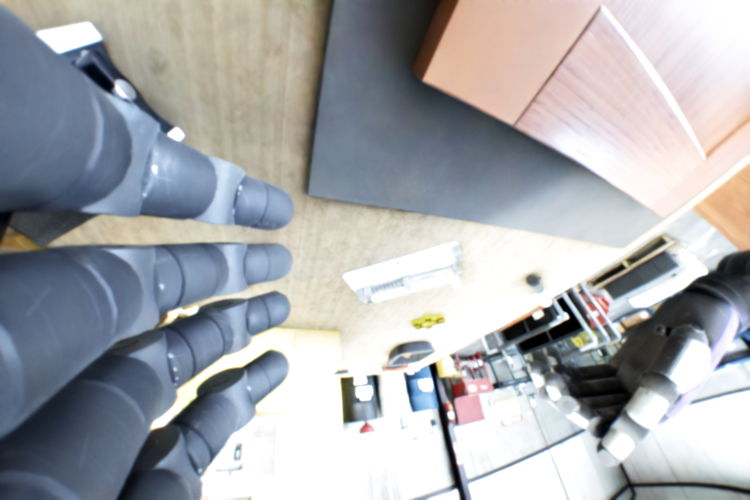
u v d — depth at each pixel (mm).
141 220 139
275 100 100
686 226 2112
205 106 97
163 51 78
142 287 59
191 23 74
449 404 4581
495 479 4310
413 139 119
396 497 3571
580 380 331
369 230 178
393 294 269
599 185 166
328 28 80
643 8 69
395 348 464
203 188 64
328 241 181
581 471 4853
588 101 94
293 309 268
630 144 115
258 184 87
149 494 53
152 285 67
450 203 160
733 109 105
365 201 148
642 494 4442
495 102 91
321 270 212
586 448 5315
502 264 253
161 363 75
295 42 85
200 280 83
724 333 204
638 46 79
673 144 118
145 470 59
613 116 101
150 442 71
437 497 3850
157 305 69
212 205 72
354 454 3828
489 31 72
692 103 101
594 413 247
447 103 107
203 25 75
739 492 3114
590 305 3512
